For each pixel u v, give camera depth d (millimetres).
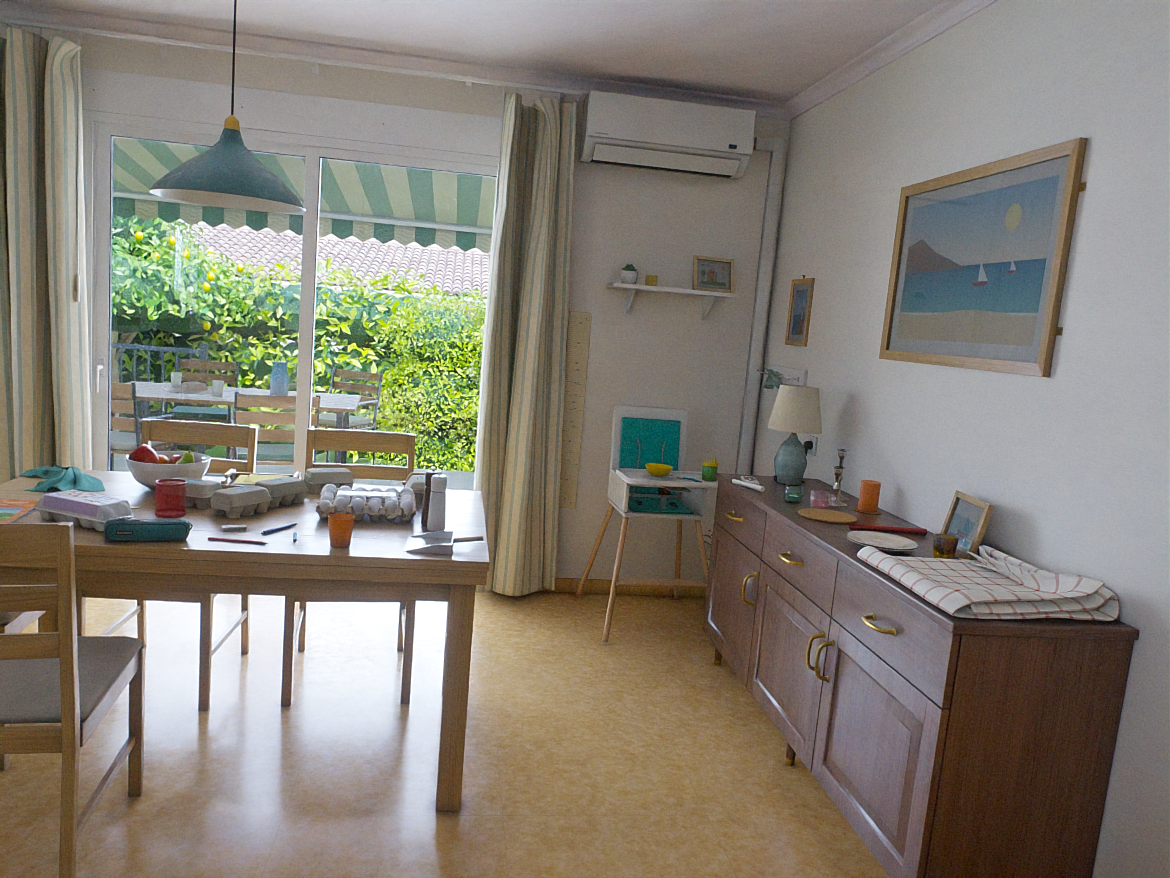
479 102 4085
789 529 2841
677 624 4150
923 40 3056
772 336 4370
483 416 4100
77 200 3750
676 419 4263
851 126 3613
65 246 3732
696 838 2411
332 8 3427
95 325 4031
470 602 2352
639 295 4328
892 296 3138
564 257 4109
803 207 4074
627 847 2342
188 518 2466
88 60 3827
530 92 4111
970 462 2634
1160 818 1867
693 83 4036
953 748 1938
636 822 2463
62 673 1833
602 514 4469
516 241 4196
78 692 1875
